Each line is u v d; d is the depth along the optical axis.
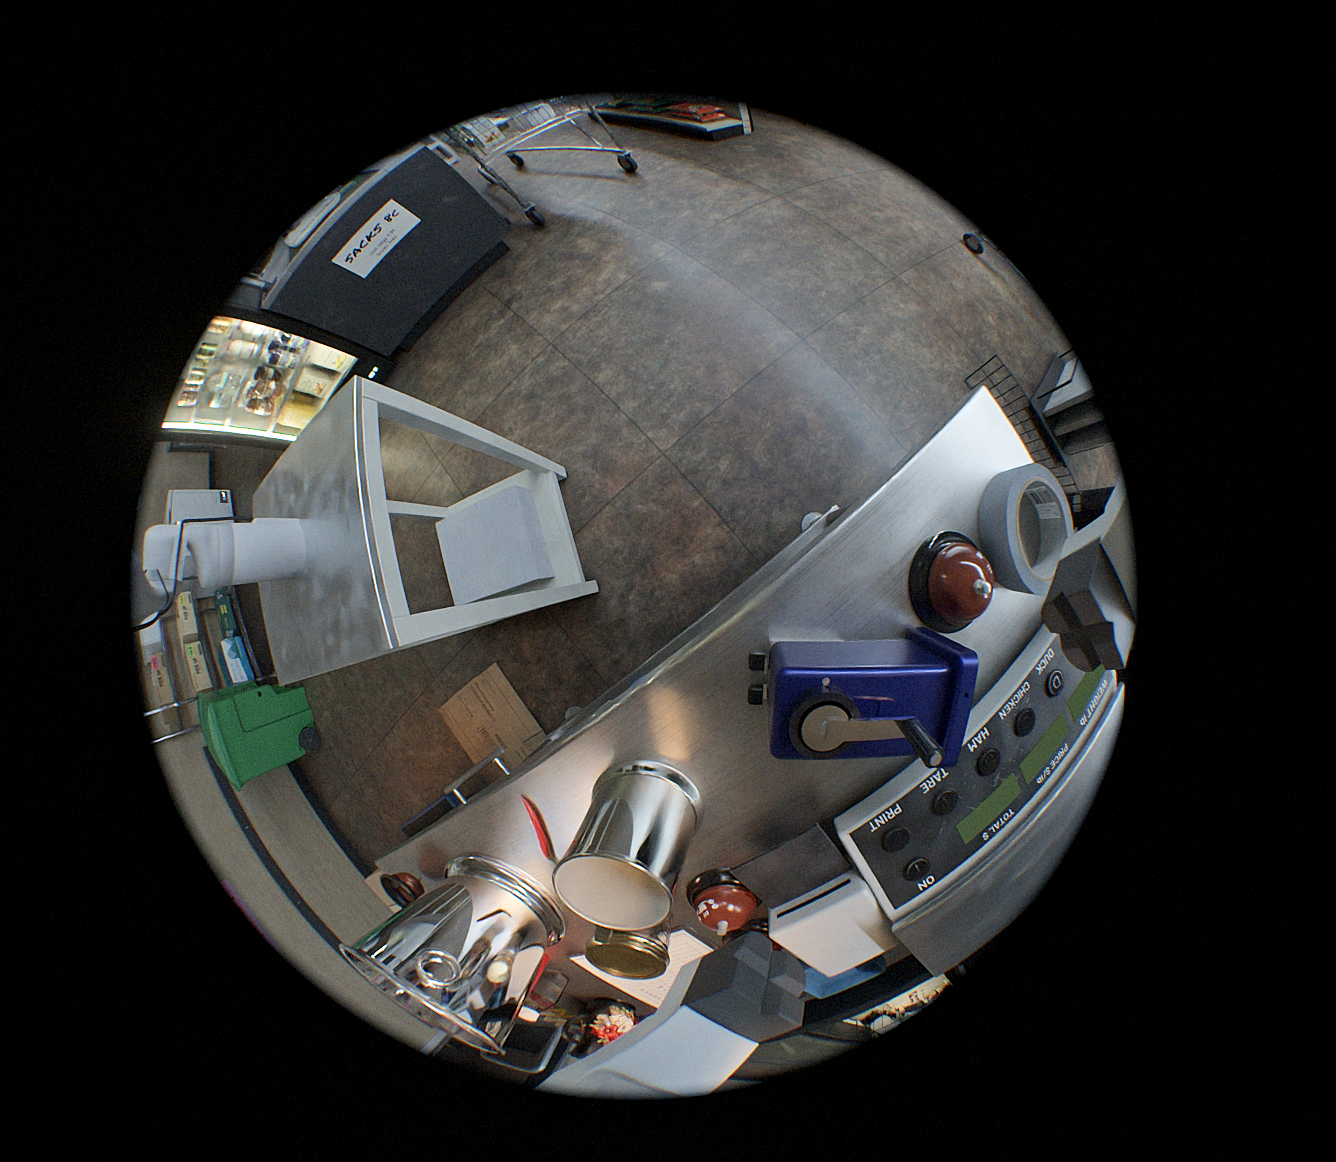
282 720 1.533
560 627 1.275
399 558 1.432
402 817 1.640
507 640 1.331
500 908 0.319
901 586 0.261
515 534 1.008
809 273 0.938
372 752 1.629
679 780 0.309
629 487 1.175
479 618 0.618
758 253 0.970
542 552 1.060
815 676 0.204
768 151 0.815
